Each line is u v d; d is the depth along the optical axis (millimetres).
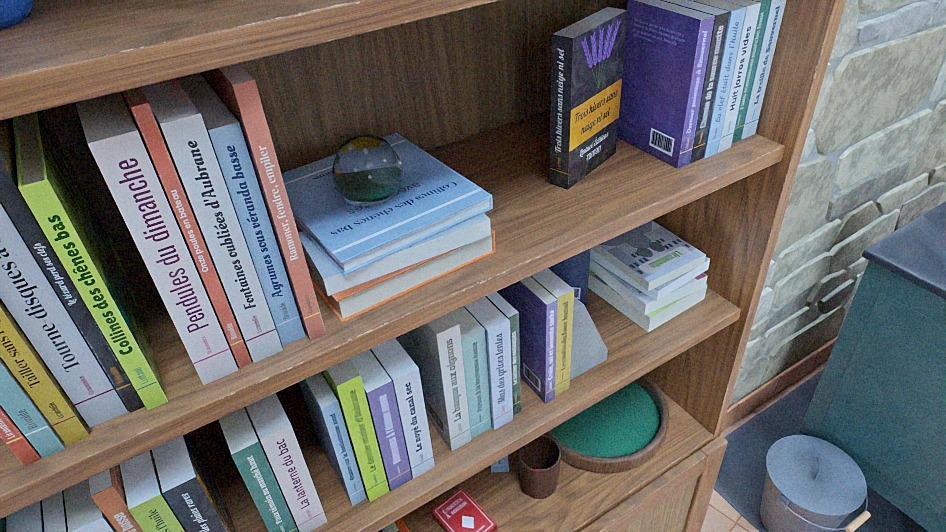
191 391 525
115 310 455
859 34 1327
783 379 2102
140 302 622
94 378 481
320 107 735
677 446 1133
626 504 1060
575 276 966
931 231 1460
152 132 411
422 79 789
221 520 629
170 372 544
